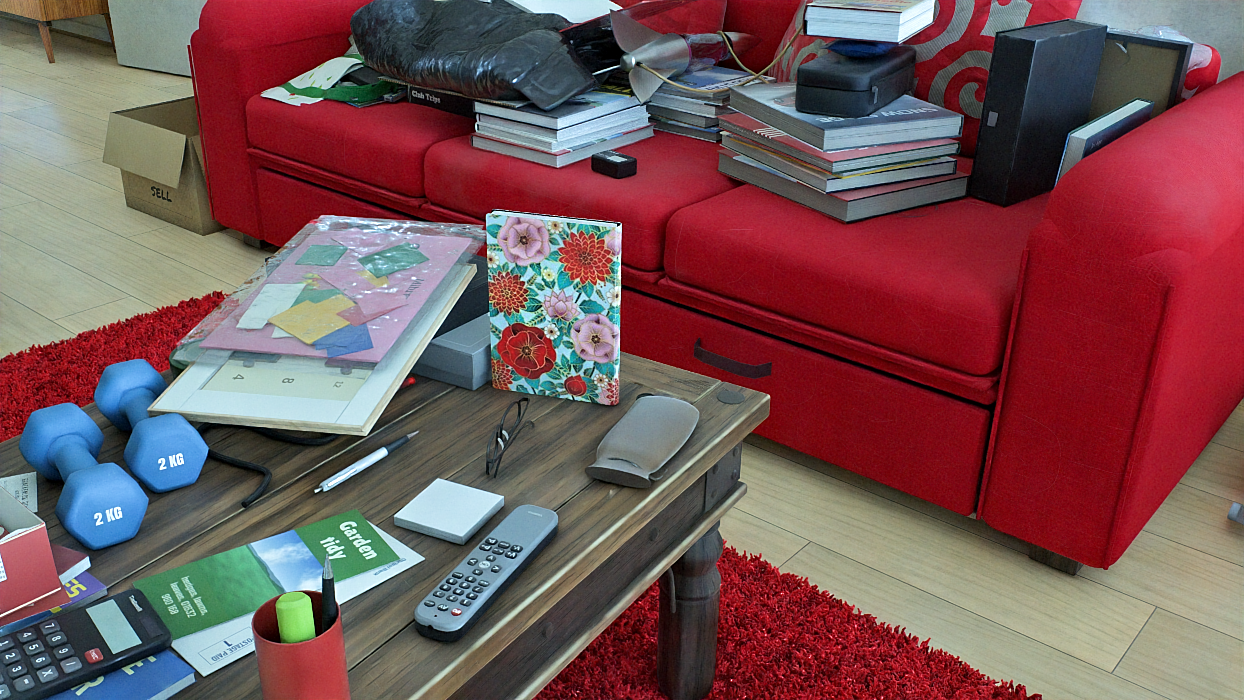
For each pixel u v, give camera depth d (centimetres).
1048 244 157.1
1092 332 157.0
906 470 185.1
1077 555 169.7
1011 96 193.8
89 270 284.6
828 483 200.9
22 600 94.9
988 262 176.8
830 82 194.6
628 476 116.3
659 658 148.9
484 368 135.7
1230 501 197.3
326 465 120.3
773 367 195.7
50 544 103.5
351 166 250.1
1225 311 175.9
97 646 91.0
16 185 344.7
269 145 267.9
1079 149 169.8
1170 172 150.6
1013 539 186.4
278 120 261.9
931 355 173.2
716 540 140.6
